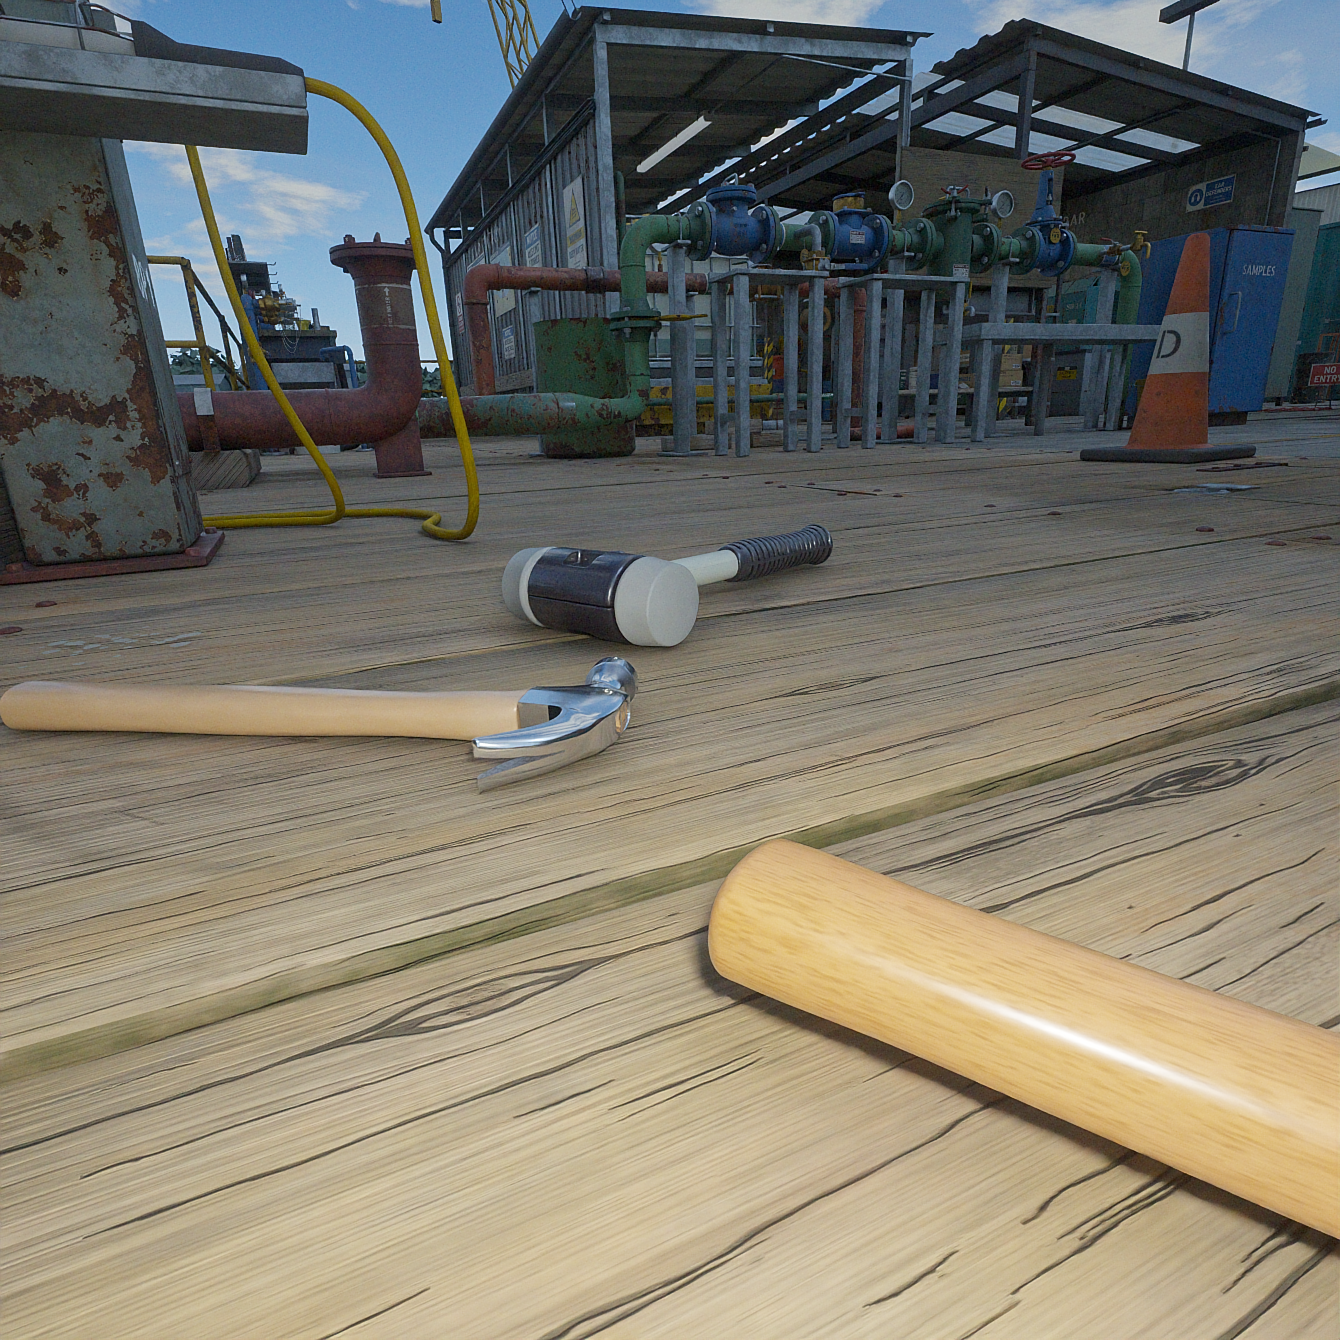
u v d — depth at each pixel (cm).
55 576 86.7
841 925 16.8
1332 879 25.2
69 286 83.0
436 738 39.1
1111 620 55.3
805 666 47.9
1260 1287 13.8
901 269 321.9
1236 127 749.9
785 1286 14.1
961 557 81.0
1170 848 27.3
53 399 84.9
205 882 27.3
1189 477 150.2
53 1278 14.7
